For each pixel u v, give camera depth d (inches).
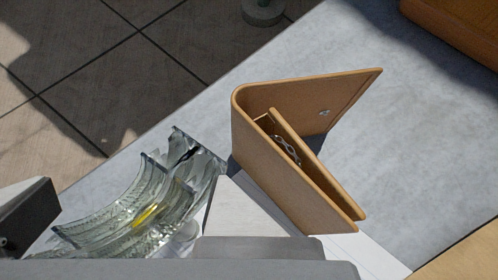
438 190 11.25
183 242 10.49
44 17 50.08
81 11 50.57
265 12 48.90
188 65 48.26
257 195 10.99
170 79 47.57
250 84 7.22
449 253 10.26
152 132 11.67
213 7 51.42
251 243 3.44
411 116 12.06
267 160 7.87
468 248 10.21
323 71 12.56
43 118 45.27
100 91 46.71
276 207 10.88
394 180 11.33
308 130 11.08
